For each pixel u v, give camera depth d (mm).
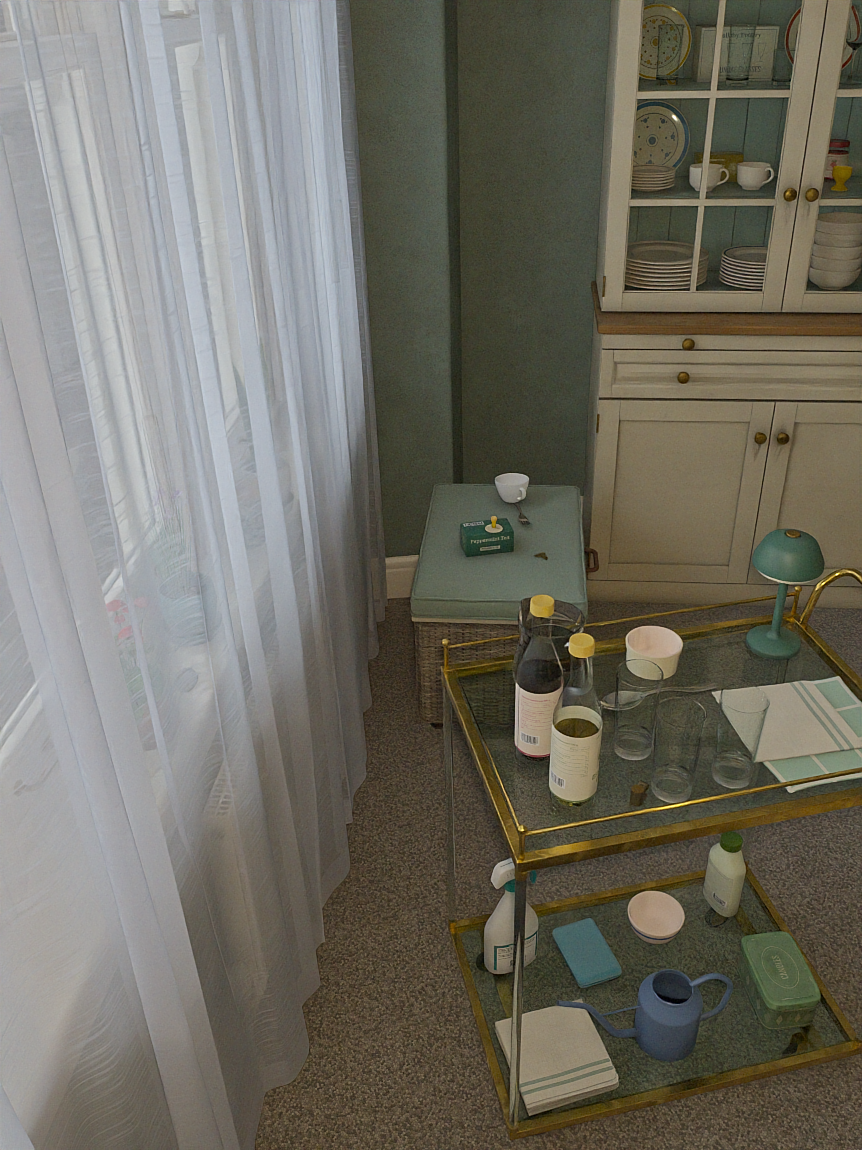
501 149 2931
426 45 2430
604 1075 1692
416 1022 1928
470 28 2773
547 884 2211
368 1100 1796
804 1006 1748
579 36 2759
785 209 2603
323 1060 1865
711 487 2944
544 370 3272
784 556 1562
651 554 3080
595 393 2964
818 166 2541
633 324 2700
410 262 2698
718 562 3072
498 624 2443
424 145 2548
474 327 3218
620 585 3142
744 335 2693
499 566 2518
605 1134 1732
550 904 2032
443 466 3023
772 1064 1722
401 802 2440
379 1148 1721
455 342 3001
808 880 2199
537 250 3073
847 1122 1736
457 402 3146
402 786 2488
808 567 1561
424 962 2045
